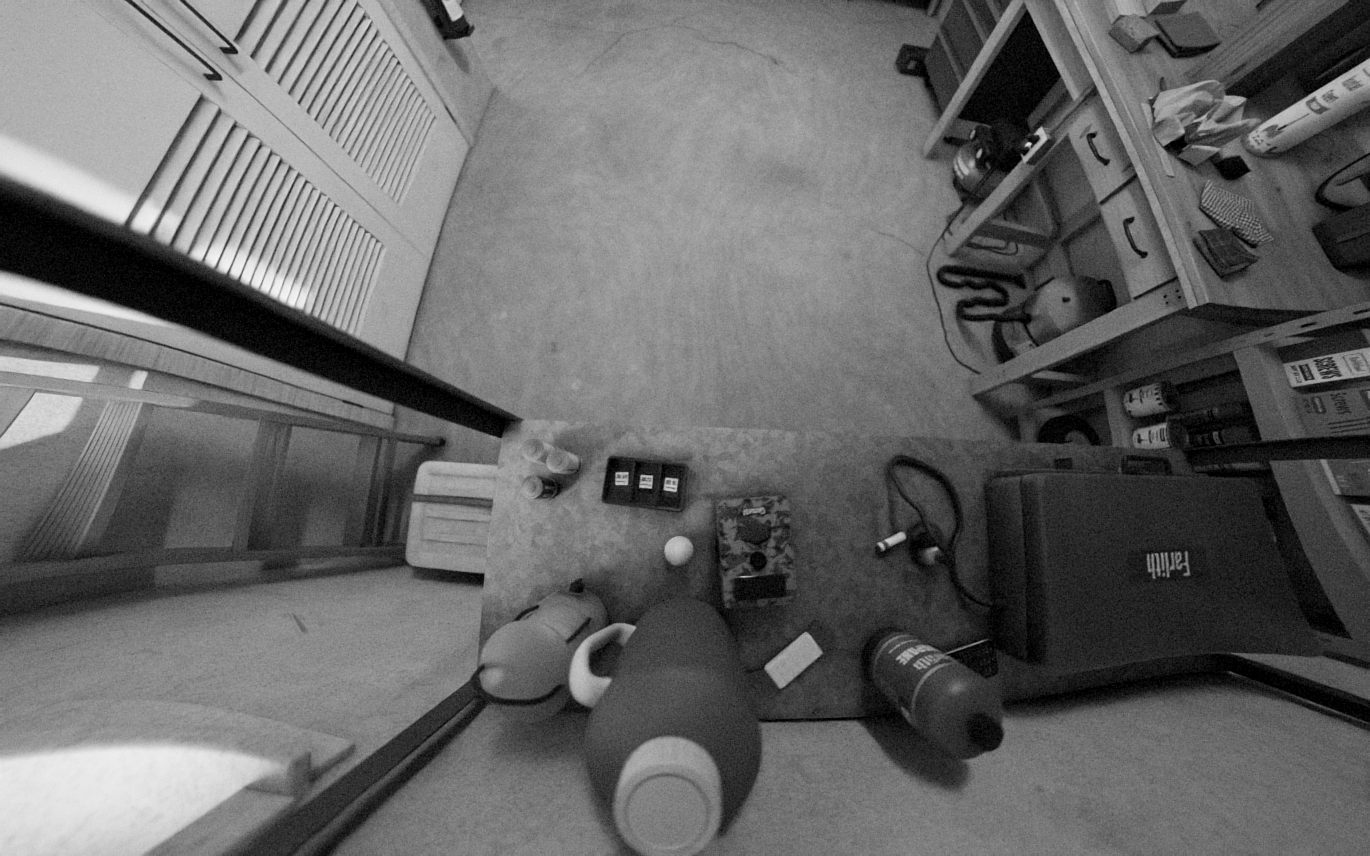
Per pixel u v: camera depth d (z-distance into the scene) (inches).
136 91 23.69
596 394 57.60
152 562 21.88
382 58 44.04
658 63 74.21
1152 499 16.41
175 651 16.92
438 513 41.57
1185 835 9.40
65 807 9.42
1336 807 11.06
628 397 57.55
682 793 8.39
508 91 72.34
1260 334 23.95
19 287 20.22
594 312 60.51
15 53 20.76
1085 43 31.14
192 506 28.38
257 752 9.87
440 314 60.36
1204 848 9.13
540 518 20.07
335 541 45.84
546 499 20.29
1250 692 16.66
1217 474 33.69
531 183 66.29
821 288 61.95
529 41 76.63
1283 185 26.19
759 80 73.23
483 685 12.70
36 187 4.26
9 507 20.23
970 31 54.03
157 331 25.24
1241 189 26.07
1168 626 15.00
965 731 11.78
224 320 6.93
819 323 60.55
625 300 61.01
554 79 73.05
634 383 58.03
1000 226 55.50
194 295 6.28
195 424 28.55
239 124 29.20
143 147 23.90
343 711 15.11
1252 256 23.21
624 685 11.03
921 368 59.18
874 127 70.76
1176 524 16.12
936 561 18.32
